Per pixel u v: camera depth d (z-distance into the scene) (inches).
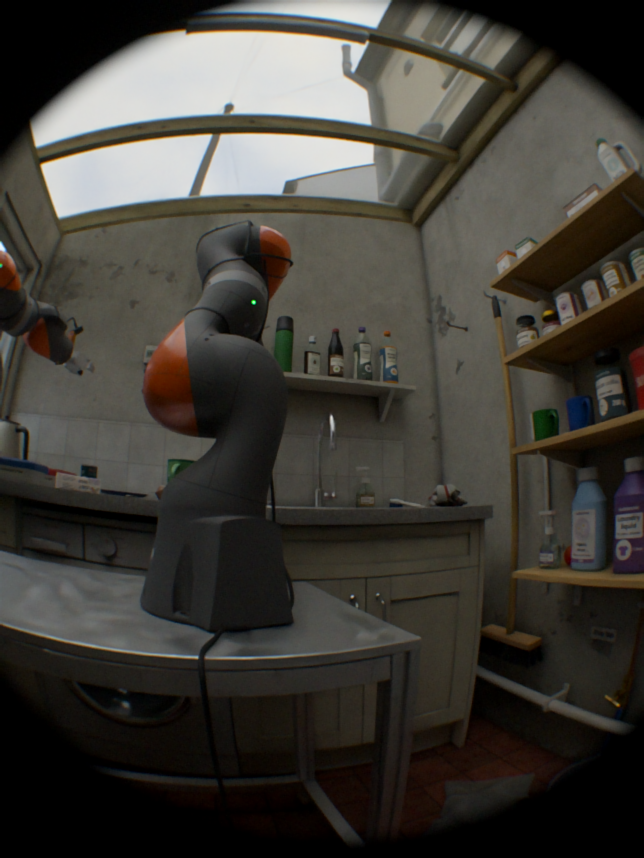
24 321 33.02
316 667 14.82
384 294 75.10
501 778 26.22
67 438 52.24
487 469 57.08
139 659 12.09
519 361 41.07
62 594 17.29
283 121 51.15
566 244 33.71
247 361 22.83
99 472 53.00
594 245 32.62
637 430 27.93
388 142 57.10
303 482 62.38
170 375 21.80
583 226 30.16
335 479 61.19
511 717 39.27
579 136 33.43
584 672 30.66
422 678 38.46
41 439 50.58
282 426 24.44
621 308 26.82
